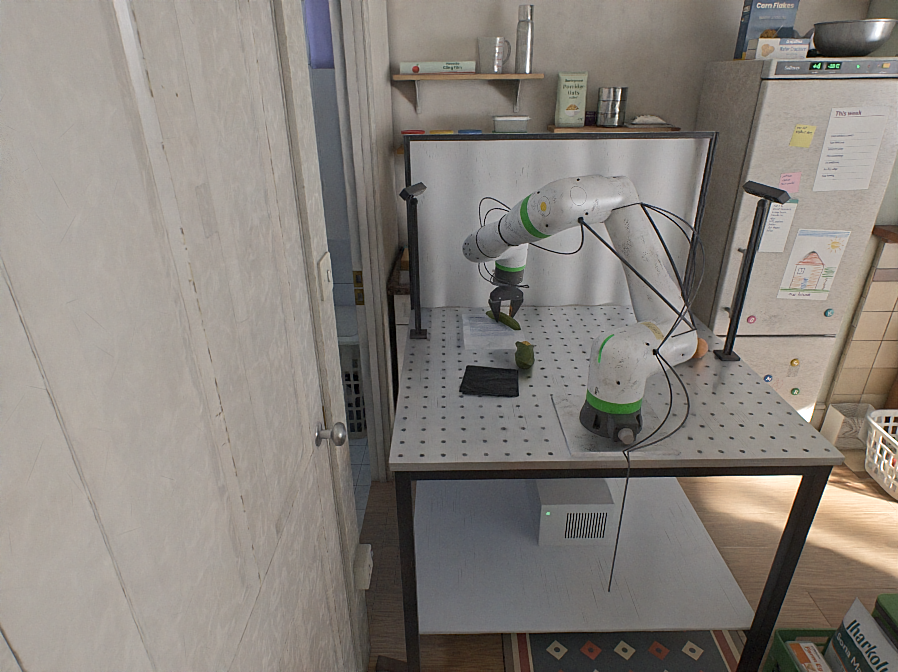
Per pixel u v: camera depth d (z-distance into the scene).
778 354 2.388
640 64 2.459
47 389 0.404
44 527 0.400
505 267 1.811
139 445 0.527
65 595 0.421
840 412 2.795
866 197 2.094
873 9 2.327
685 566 1.798
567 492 1.853
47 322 0.414
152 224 0.551
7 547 0.367
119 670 0.488
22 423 0.380
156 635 0.564
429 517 2.008
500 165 1.908
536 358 1.733
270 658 0.882
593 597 1.693
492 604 1.674
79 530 0.437
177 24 0.594
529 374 1.640
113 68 0.489
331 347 1.239
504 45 2.432
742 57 2.212
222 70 0.717
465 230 2.005
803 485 1.350
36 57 0.399
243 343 0.796
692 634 1.820
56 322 0.422
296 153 0.999
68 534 0.425
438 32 2.413
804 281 2.242
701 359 1.718
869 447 2.509
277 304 0.934
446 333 1.909
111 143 0.486
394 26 2.404
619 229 1.401
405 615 1.506
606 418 1.317
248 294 0.804
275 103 0.914
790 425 1.389
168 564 0.579
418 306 1.836
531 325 1.965
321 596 1.229
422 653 1.774
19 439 0.377
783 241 2.163
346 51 1.763
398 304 2.343
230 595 0.737
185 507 0.616
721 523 2.279
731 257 2.202
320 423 1.192
